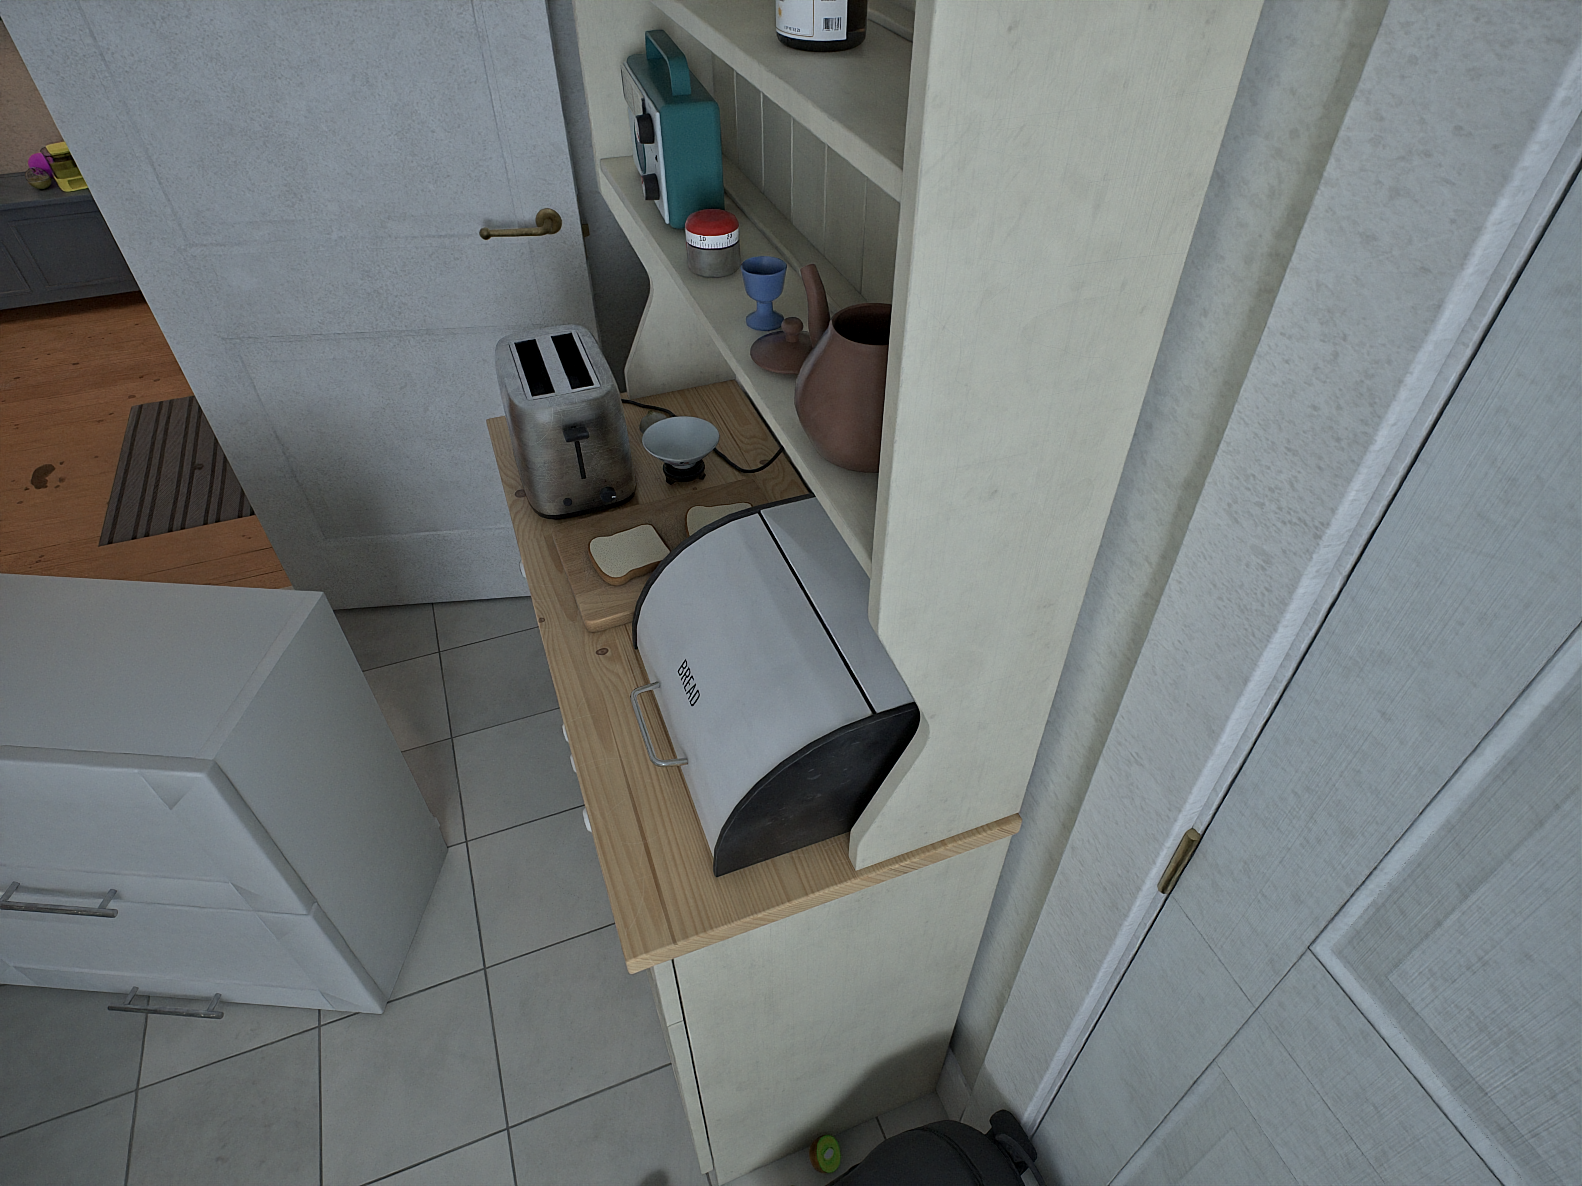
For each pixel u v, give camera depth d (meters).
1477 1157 0.577
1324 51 0.488
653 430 1.454
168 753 1.217
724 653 0.997
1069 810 0.956
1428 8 0.414
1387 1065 0.629
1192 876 0.786
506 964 1.789
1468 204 0.418
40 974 1.703
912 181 0.491
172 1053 1.665
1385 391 0.480
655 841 0.994
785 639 0.973
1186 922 0.811
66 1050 1.667
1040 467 0.666
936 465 0.626
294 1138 1.566
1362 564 0.548
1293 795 0.649
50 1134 1.568
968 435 0.618
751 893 0.950
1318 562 0.552
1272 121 0.528
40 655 1.343
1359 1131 0.671
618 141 1.357
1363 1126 0.666
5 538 2.708
